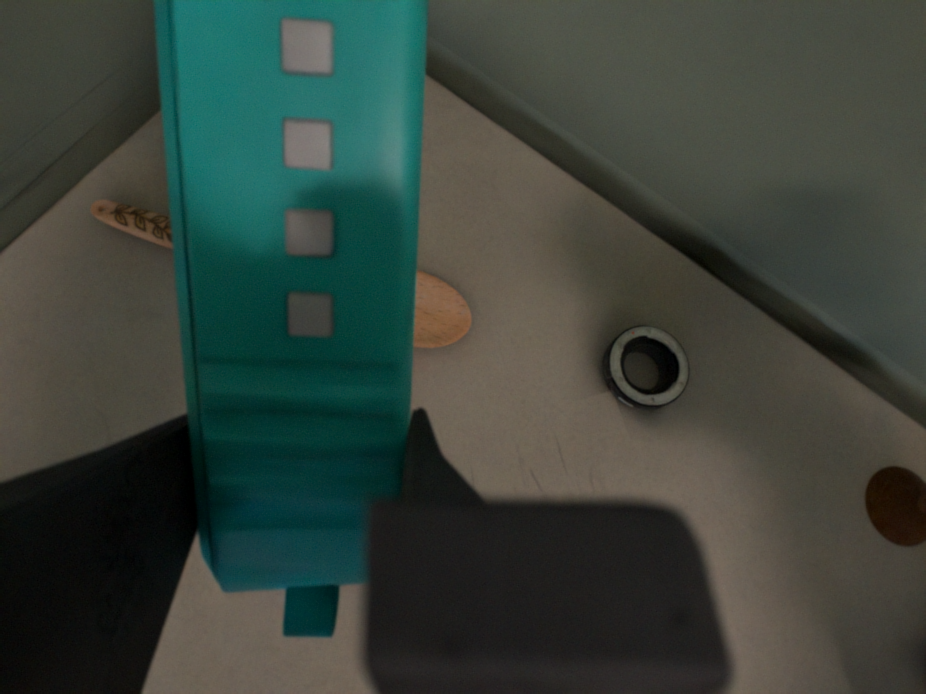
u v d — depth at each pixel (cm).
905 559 44.3
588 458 44.0
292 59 10.0
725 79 38.4
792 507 44.5
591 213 49.7
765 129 39.4
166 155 10.9
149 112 57.9
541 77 48.3
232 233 10.9
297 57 10.0
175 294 44.3
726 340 47.7
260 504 12.9
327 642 38.9
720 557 43.0
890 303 44.0
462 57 52.2
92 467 10.0
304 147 10.4
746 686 40.7
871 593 43.3
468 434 43.6
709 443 45.2
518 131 55.4
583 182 55.4
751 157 41.8
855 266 43.4
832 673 41.5
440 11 49.4
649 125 45.3
